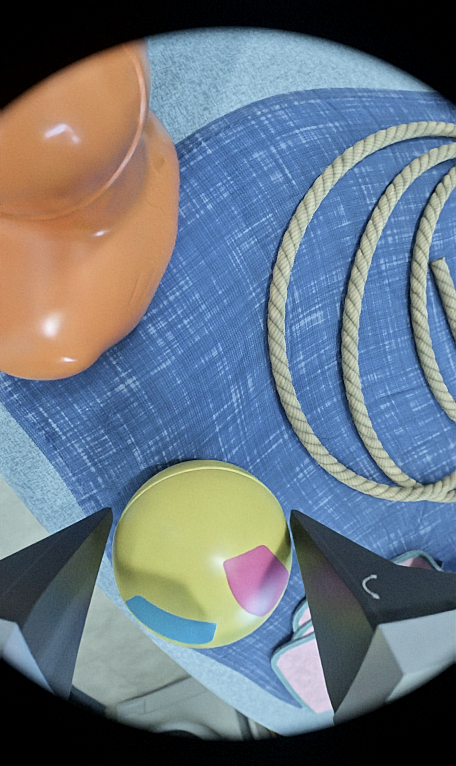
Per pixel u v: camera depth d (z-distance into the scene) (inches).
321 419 5.86
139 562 3.38
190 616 3.15
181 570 3.21
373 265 5.52
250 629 3.48
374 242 5.14
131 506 3.98
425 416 6.37
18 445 4.87
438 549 7.27
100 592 43.08
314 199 4.82
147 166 3.16
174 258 4.83
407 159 5.29
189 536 3.36
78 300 3.20
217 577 3.21
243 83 4.52
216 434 5.50
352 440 6.09
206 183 4.72
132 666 46.85
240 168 4.77
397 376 6.04
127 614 5.94
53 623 2.37
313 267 5.30
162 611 3.20
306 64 4.63
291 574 6.41
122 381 5.01
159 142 3.26
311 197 4.80
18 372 3.17
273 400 5.60
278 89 4.64
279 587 3.63
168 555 3.29
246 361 5.37
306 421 5.58
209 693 44.51
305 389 5.68
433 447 6.57
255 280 5.15
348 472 5.89
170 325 5.00
